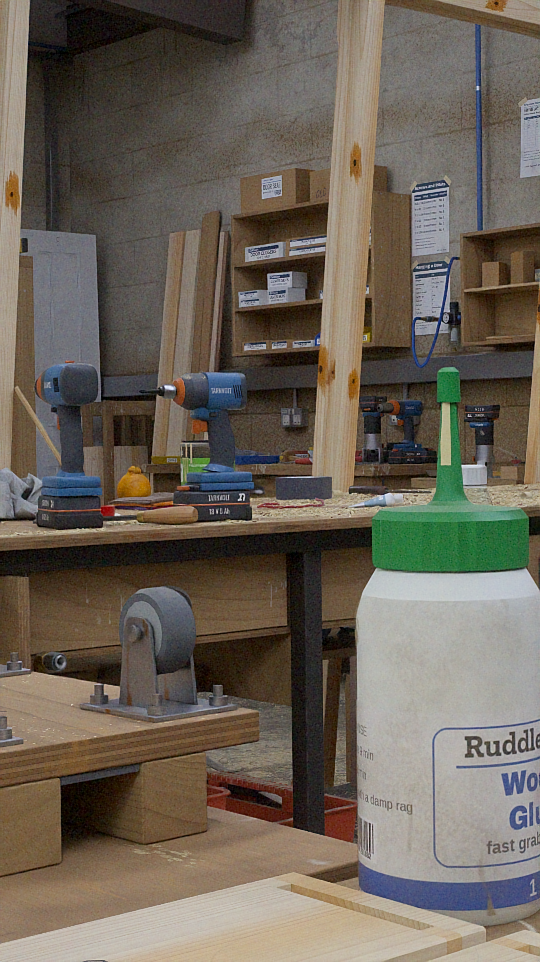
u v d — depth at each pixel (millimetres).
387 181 7038
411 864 734
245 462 6957
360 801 762
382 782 743
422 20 6857
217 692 939
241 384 2715
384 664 740
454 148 6743
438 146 6810
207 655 3026
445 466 762
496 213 6583
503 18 4051
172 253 8088
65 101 8817
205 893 792
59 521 2522
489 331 6575
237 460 6953
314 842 889
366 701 753
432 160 6837
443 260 6807
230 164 7824
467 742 726
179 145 8116
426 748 729
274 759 5209
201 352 7860
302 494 3501
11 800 829
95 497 2548
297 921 693
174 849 878
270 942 665
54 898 788
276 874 825
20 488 2909
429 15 6827
